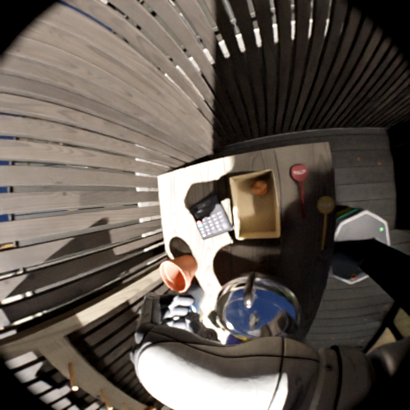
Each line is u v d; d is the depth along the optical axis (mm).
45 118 134
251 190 261
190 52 240
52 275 151
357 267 447
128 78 280
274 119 671
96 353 161
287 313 158
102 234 286
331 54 139
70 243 205
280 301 166
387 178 416
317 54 166
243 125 729
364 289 515
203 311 397
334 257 545
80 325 135
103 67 200
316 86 310
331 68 195
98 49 135
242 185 293
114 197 328
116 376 162
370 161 494
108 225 1613
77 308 154
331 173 191
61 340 88
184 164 680
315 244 219
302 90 360
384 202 450
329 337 623
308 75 270
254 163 276
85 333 174
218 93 448
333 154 665
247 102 505
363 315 463
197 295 343
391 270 204
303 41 141
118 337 242
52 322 92
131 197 383
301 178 223
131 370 221
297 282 239
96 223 274
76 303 181
